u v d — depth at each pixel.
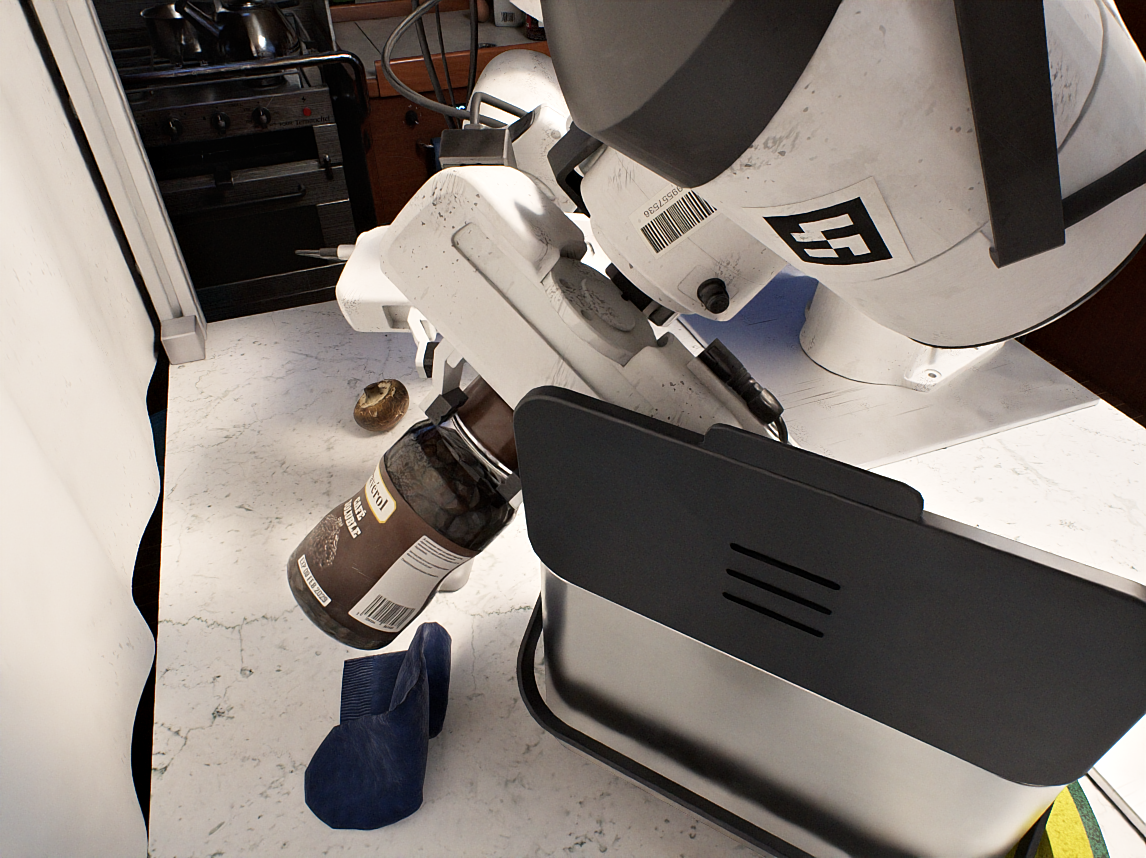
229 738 0.523
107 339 0.686
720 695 0.379
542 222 0.349
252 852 0.467
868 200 0.183
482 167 0.354
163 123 1.531
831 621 0.302
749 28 0.149
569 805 0.486
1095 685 0.254
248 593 0.616
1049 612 0.245
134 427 0.673
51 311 0.552
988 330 0.220
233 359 0.865
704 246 0.291
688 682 0.387
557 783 0.497
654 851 0.465
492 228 0.341
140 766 0.801
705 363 0.343
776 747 0.380
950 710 0.299
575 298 0.339
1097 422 0.765
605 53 0.166
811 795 0.388
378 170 1.694
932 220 0.187
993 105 0.164
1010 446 0.739
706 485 0.289
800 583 0.297
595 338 0.331
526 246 0.332
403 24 0.560
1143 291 2.059
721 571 0.318
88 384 0.594
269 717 0.534
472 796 0.491
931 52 0.159
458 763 0.508
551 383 0.360
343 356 0.867
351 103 1.662
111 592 0.520
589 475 0.322
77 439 0.573
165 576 0.630
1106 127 0.183
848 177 0.178
